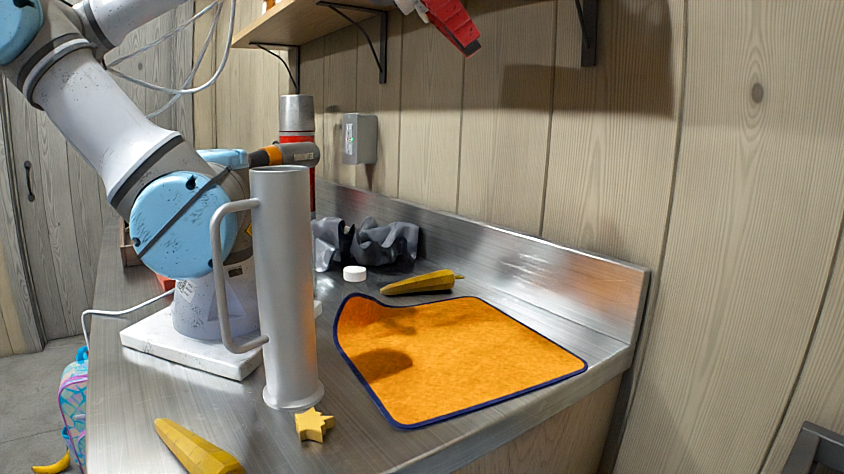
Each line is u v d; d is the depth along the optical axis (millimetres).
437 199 835
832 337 344
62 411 1146
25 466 1228
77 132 305
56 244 2039
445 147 795
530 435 449
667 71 453
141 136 326
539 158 629
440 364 477
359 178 1066
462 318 595
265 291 363
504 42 644
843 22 302
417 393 422
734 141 406
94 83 304
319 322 573
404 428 372
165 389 400
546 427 466
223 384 420
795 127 351
